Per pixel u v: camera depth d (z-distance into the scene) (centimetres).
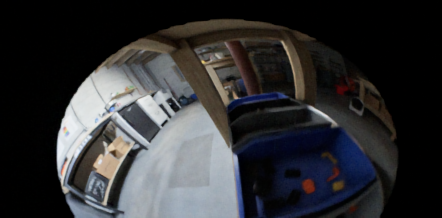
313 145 17.4
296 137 15.4
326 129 12.6
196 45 13.7
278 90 145.5
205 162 68.6
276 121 26.2
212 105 42.2
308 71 20.1
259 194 17.5
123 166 117.3
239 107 32.6
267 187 17.2
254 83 46.1
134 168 101.6
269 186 17.2
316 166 16.8
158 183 68.5
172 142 106.4
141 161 105.7
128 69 69.8
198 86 32.6
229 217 39.5
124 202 64.5
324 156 17.0
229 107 42.4
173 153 89.6
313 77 22.4
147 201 58.5
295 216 7.0
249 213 15.4
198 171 64.9
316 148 18.4
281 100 28.9
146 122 128.9
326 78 130.6
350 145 10.2
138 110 110.2
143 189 69.1
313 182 15.0
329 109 68.9
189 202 50.6
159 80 203.2
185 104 262.4
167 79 208.6
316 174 15.8
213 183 55.5
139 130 114.9
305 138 15.1
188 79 28.8
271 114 24.3
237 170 17.1
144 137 123.9
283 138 15.7
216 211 43.3
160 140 125.6
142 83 141.7
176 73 194.3
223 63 75.5
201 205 47.6
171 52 13.0
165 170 76.4
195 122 124.7
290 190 15.9
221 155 68.6
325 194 12.3
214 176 58.6
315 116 19.3
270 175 19.4
